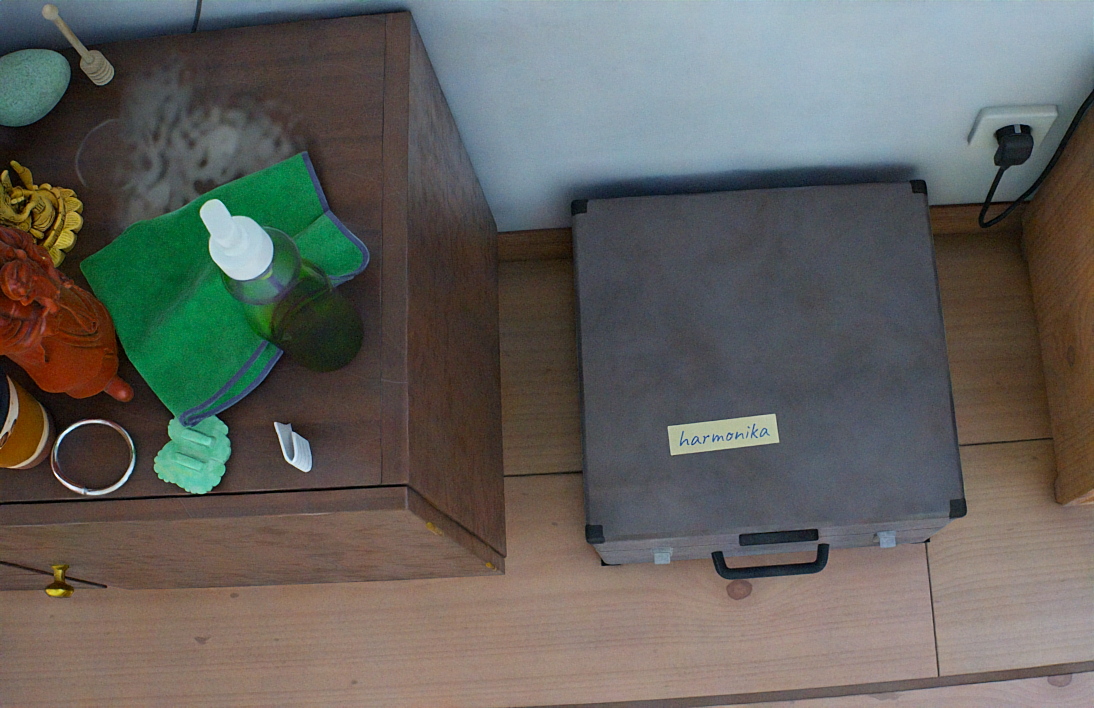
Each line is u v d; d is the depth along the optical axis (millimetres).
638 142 1320
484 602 1483
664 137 1313
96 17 985
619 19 1076
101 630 1465
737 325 1345
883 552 1504
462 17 1051
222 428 901
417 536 1031
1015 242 1613
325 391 917
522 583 1490
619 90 1204
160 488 895
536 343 1571
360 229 952
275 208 950
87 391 888
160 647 1461
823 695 1459
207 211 709
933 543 1507
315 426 909
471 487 1170
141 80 987
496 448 1352
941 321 1349
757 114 1276
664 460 1305
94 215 954
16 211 889
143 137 973
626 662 1466
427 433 980
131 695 1444
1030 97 1273
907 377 1331
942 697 1457
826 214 1380
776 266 1363
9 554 1035
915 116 1303
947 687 1460
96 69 963
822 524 1289
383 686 1454
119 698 1443
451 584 1489
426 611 1479
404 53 993
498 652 1467
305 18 1027
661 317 1347
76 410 910
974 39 1149
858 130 1328
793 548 1459
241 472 899
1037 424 1548
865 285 1358
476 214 1315
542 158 1341
